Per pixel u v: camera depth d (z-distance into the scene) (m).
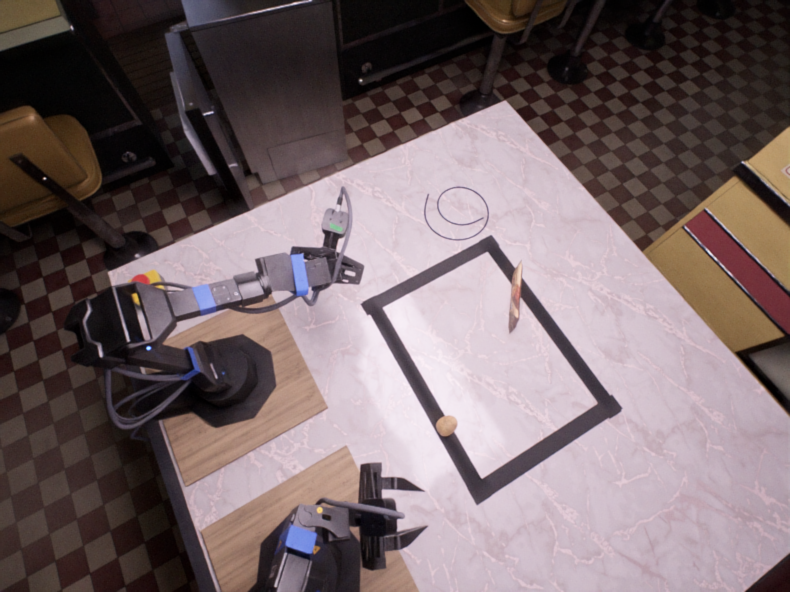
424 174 1.234
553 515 0.891
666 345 1.043
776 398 1.365
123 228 2.061
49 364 1.794
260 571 0.823
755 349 1.353
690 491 0.914
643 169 2.262
